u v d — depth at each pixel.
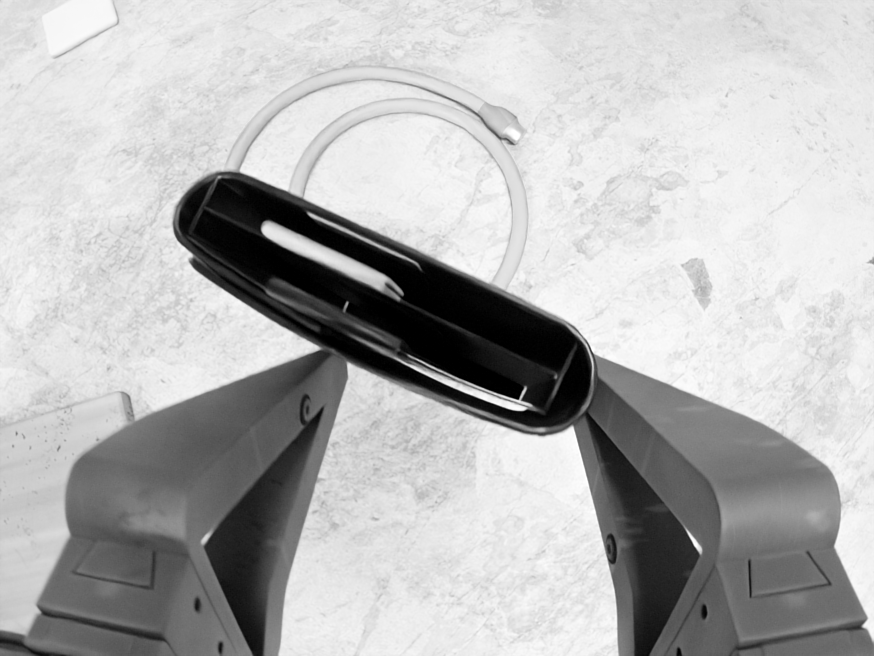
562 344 0.100
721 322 0.308
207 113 0.312
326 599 0.263
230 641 0.083
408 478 0.279
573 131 0.326
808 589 0.064
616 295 0.307
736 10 0.364
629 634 0.099
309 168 0.302
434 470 0.280
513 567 0.273
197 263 0.092
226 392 0.105
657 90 0.338
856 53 0.370
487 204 0.312
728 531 0.069
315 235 0.121
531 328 0.103
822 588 0.064
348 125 0.310
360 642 0.259
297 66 0.322
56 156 0.300
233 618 0.084
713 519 0.071
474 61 0.331
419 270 0.095
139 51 0.319
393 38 0.331
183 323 0.286
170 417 0.091
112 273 0.288
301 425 0.115
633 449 0.100
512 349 0.162
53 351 0.276
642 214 0.318
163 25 0.324
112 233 0.293
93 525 0.071
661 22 0.352
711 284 0.313
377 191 0.309
